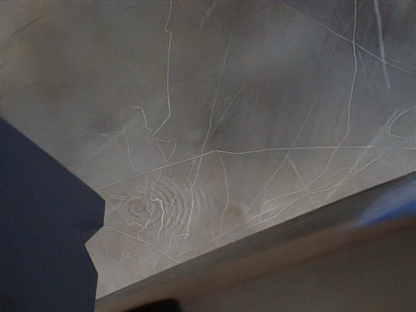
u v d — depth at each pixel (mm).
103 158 204
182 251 208
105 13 196
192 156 202
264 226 204
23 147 57
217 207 204
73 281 52
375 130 196
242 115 198
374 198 53
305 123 197
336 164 199
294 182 201
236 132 199
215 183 203
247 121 199
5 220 51
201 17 194
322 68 194
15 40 200
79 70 200
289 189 201
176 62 197
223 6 193
